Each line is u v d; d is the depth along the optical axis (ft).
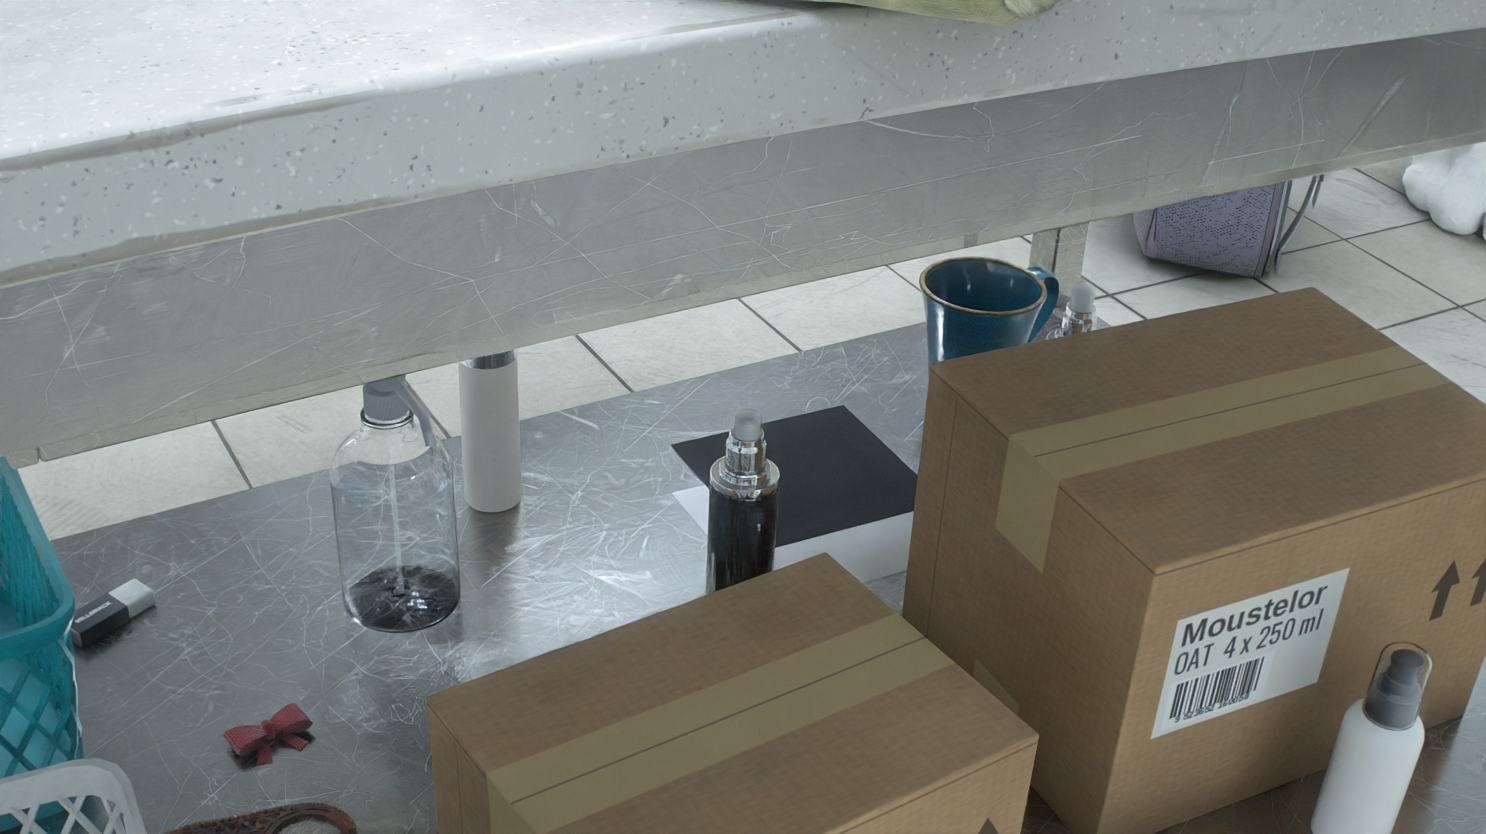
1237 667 3.106
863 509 4.117
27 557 3.284
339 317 1.463
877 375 4.647
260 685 3.495
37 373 1.345
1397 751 3.072
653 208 1.570
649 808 2.615
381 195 1.290
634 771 2.680
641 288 1.609
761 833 2.583
